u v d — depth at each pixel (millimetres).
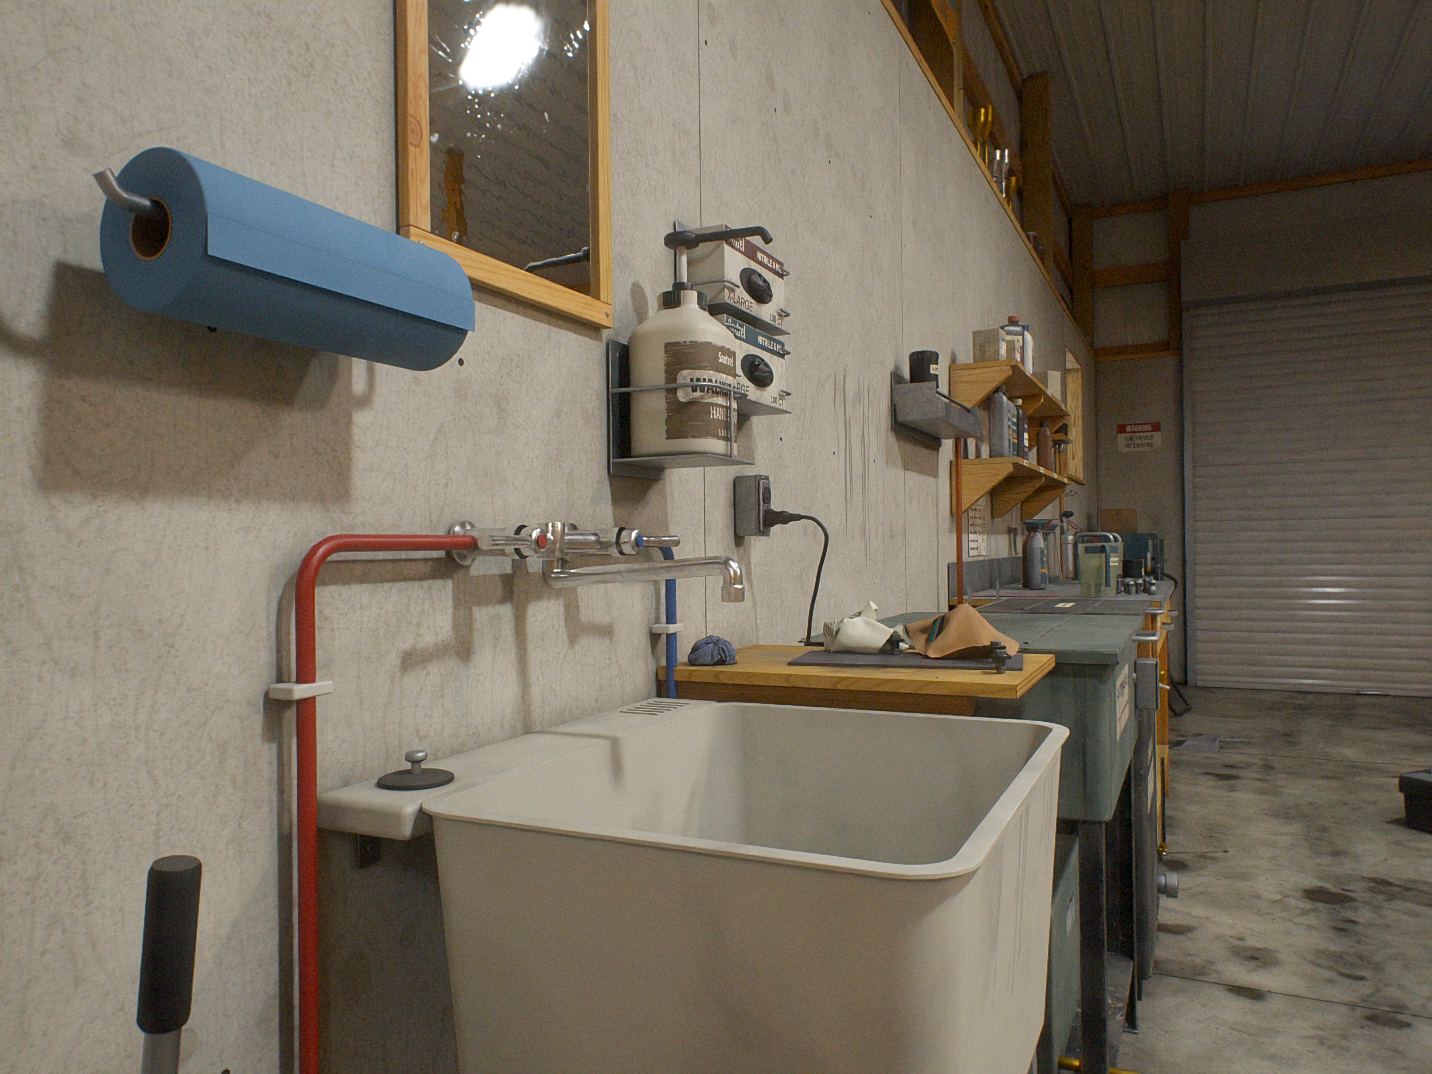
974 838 732
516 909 806
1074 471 6833
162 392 771
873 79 2494
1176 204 7554
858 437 2346
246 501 838
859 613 1637
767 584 1841
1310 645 7101
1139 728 2313
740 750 1355
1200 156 6916
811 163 2083
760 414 1735
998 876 802
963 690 1265
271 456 861
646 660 1437
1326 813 3964
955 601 3141
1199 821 3870
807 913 696
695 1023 741
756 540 1798
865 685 1321
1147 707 2125
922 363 2600
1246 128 6410
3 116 672
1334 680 7038
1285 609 7173
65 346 706
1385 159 7025
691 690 1439
